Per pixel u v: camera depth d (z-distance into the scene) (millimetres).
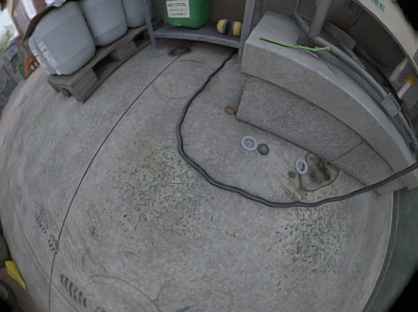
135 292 251
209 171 404
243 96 369
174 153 429
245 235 327
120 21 485
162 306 234
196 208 362
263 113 387
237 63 614
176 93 535
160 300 244
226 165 410
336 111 221
